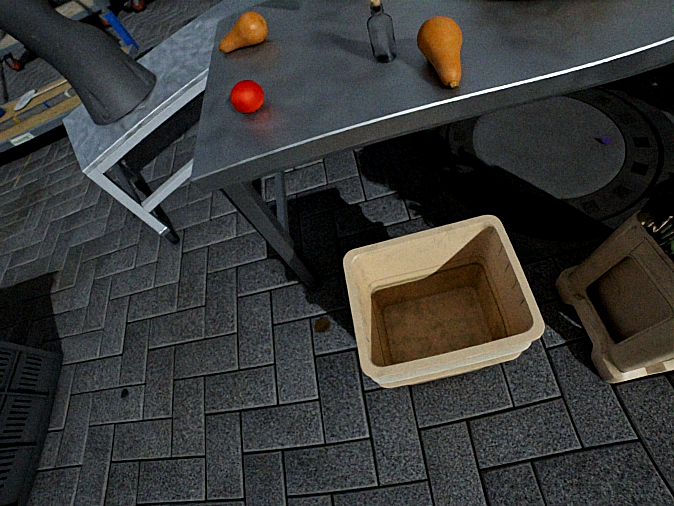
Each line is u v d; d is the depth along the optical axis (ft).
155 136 5.275
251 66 2.114
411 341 2.240
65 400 3.330
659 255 1.498
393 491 2.212
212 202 4.090
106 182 2.953
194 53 3.219
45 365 3.416
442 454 2.245
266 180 4.010
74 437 3.089
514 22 1.649
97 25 9.963
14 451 2.920
